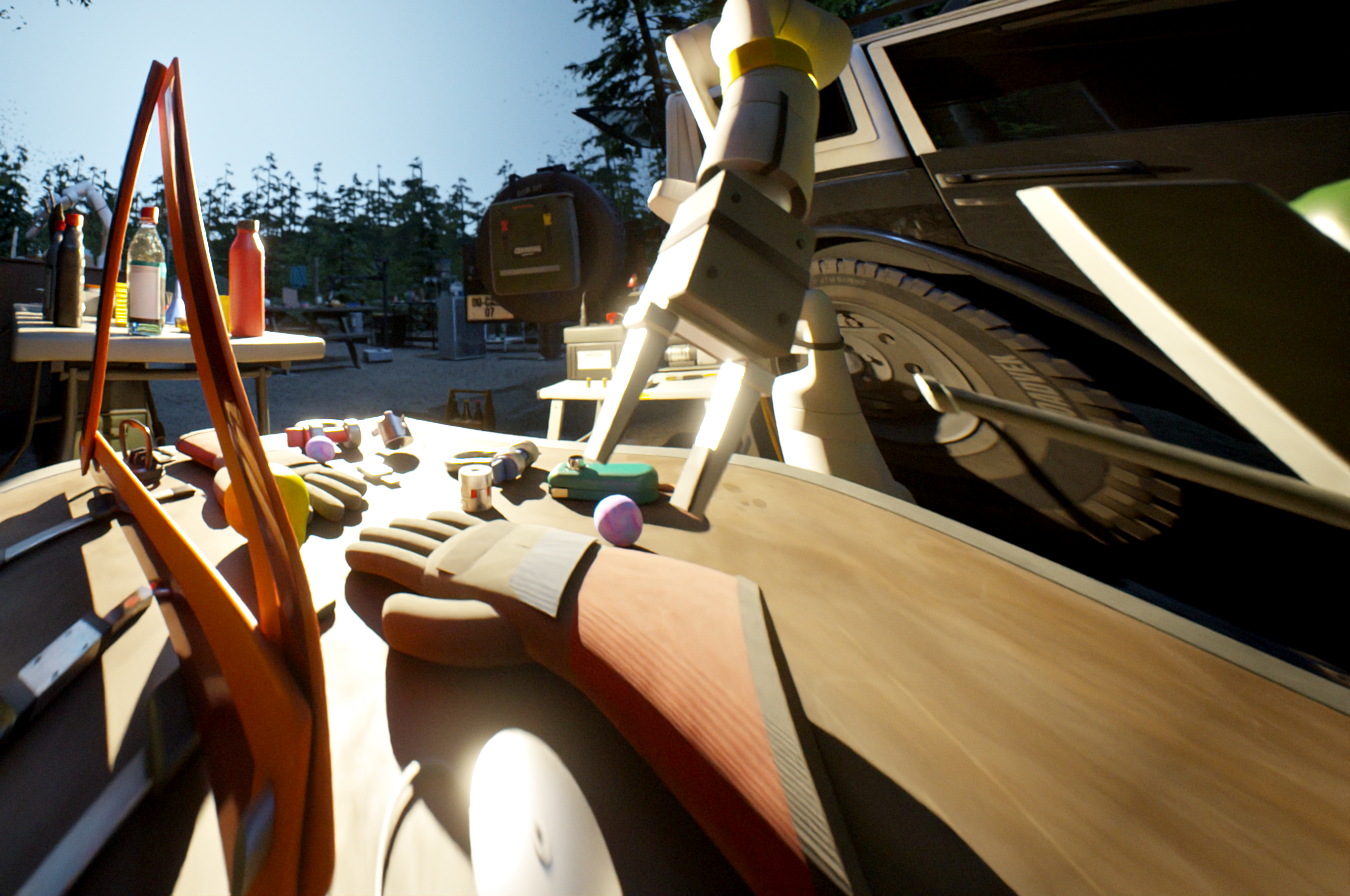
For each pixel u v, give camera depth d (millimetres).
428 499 404
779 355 189
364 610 236
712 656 177
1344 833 217
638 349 204
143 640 226
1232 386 168
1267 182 1220
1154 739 227
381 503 396
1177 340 174
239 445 205
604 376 1562
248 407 211
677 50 599
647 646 181
